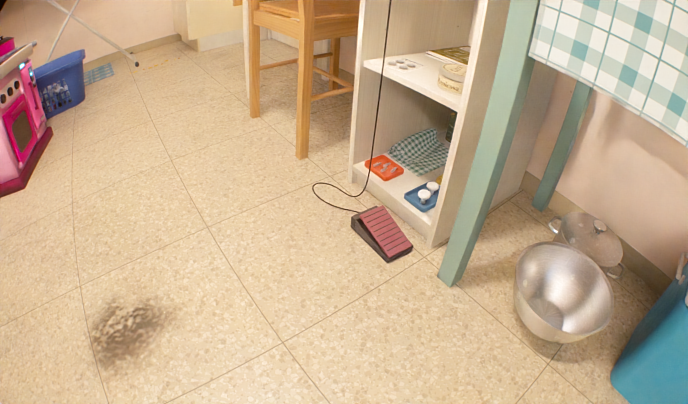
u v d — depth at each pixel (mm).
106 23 1895
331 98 1552
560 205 1037
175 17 2164
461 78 686
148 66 1932
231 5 2059
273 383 613
